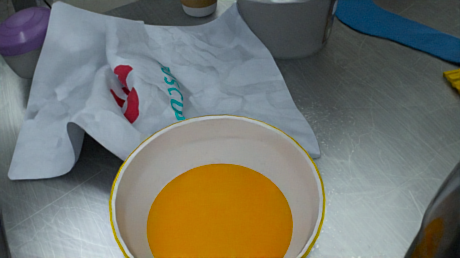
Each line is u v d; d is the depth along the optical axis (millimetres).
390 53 454
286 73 433
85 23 421
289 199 300
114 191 265
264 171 317
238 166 325
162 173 311
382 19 498
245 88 414
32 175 347
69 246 304
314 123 384
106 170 354
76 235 311
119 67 397
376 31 479
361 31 480
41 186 343
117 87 405
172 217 296
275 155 307
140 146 290
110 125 317
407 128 376
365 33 480
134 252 252
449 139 364
